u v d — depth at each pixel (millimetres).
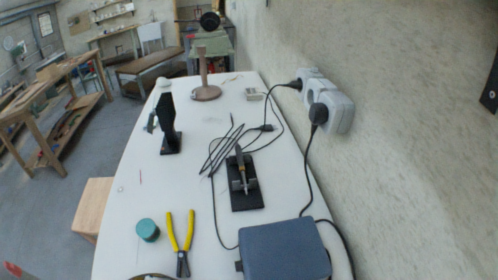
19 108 811
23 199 1067
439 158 161
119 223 400
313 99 443
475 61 89
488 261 59
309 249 297
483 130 94
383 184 272
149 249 361
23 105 840
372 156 300
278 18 661
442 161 156
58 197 1192
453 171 139
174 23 3872
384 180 270
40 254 753
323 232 401
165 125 527
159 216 429
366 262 300
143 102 2402
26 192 1140
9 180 1187
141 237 352
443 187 153
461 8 80
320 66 440
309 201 467
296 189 497
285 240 313
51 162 1218
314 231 323
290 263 280
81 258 859
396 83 223
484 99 83
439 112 156
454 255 114
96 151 1670
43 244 826
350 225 370
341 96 354
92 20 3087
